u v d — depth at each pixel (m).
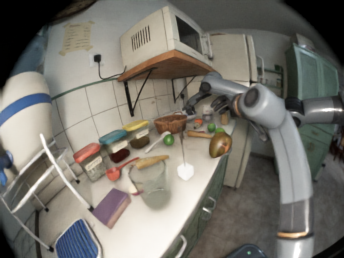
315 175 0.779
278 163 0.146
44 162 0.219
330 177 0.709
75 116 0.313
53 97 0.189
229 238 0.794
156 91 0.675
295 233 0.072
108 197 0.230
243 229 0.829
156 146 0.492
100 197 0.266
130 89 0.510
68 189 0.297
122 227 0.192
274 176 1.281
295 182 0.104
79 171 0.374
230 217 0.975
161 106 0.759
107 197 0.230
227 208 1.071
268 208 0.923
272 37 0.458
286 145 0.133
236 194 1.198
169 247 0.166
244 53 0.462
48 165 0.238
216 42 0.506
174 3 0.303
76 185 0.316
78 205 0.236
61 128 0.270
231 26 0.664
